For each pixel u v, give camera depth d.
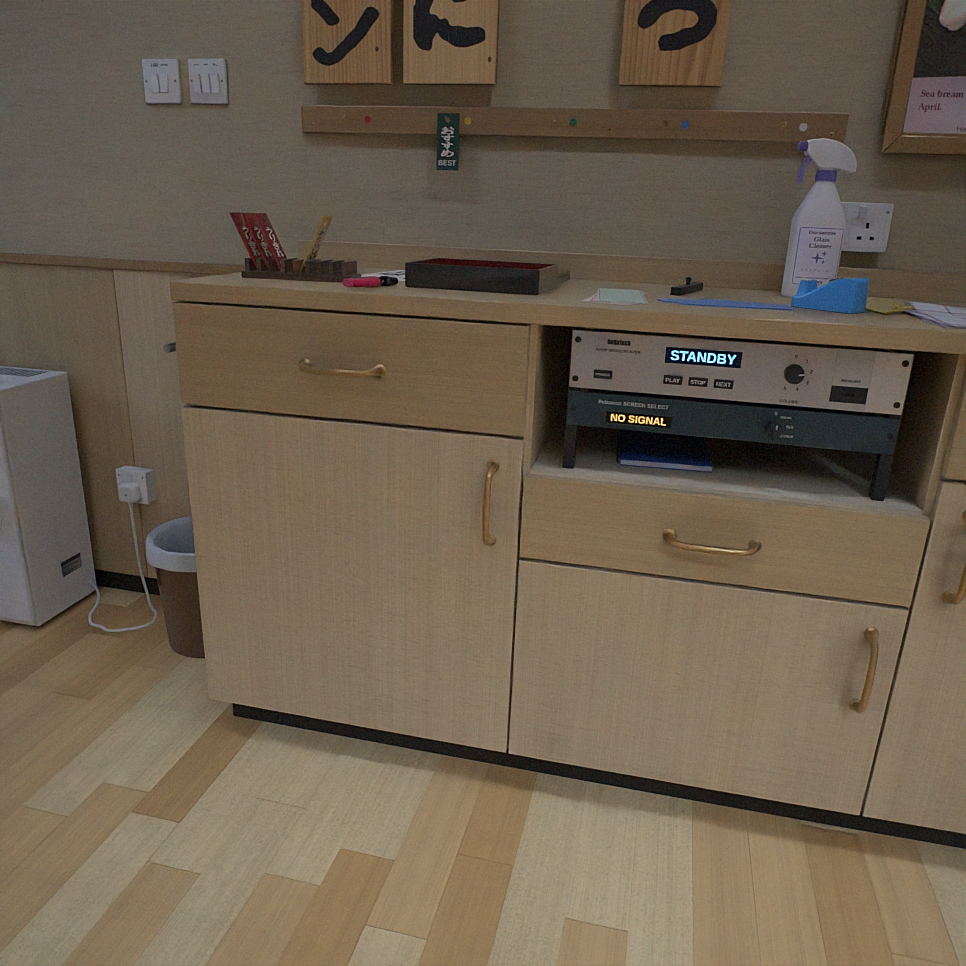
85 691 1.706
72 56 1.723
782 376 1.162
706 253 1.557
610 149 1.537
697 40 1.415
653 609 1.281
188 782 1.453
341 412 1.298
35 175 1.833
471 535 1.314
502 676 1.386
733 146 1.487
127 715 1.633
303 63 1.617
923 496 1.160
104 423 1.983
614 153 1.538
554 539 1.282
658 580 1.263
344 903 1.214
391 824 1.374
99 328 1.901
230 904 1.204
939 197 1.436
